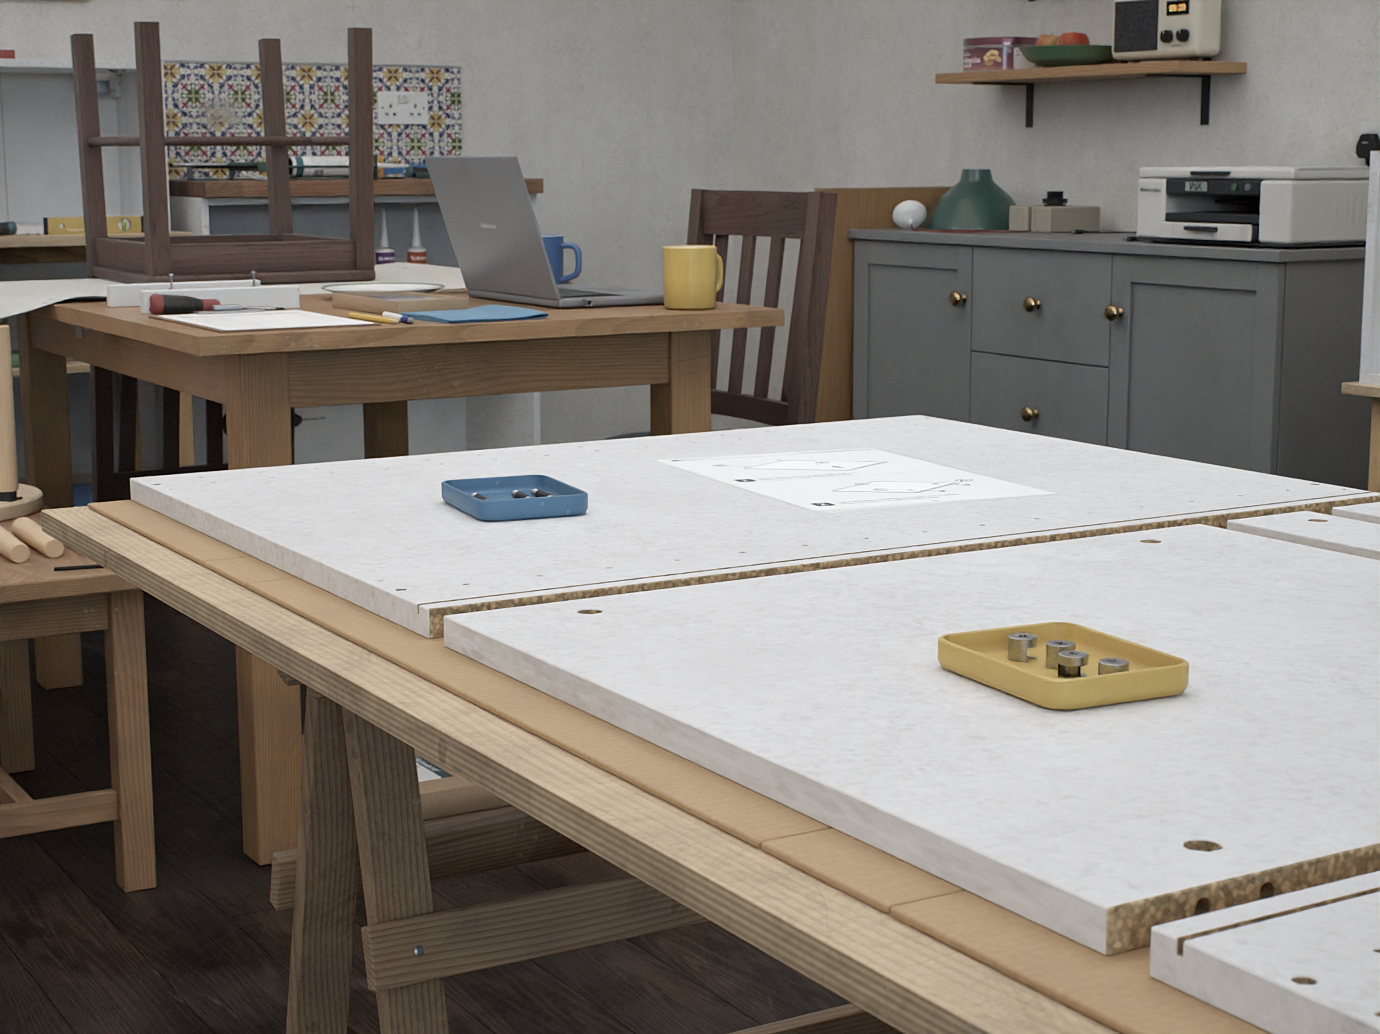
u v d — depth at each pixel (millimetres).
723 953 2666
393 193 5337
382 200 5367
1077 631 1122
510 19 5974
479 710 1102
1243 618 1211
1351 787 889
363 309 3188
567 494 1602
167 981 2582
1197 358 4210
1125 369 4379
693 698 1037
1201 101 4713
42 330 3805
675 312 3158
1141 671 1023
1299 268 4022
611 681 1071
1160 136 4839
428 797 3030
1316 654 1124
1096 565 1368
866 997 757
